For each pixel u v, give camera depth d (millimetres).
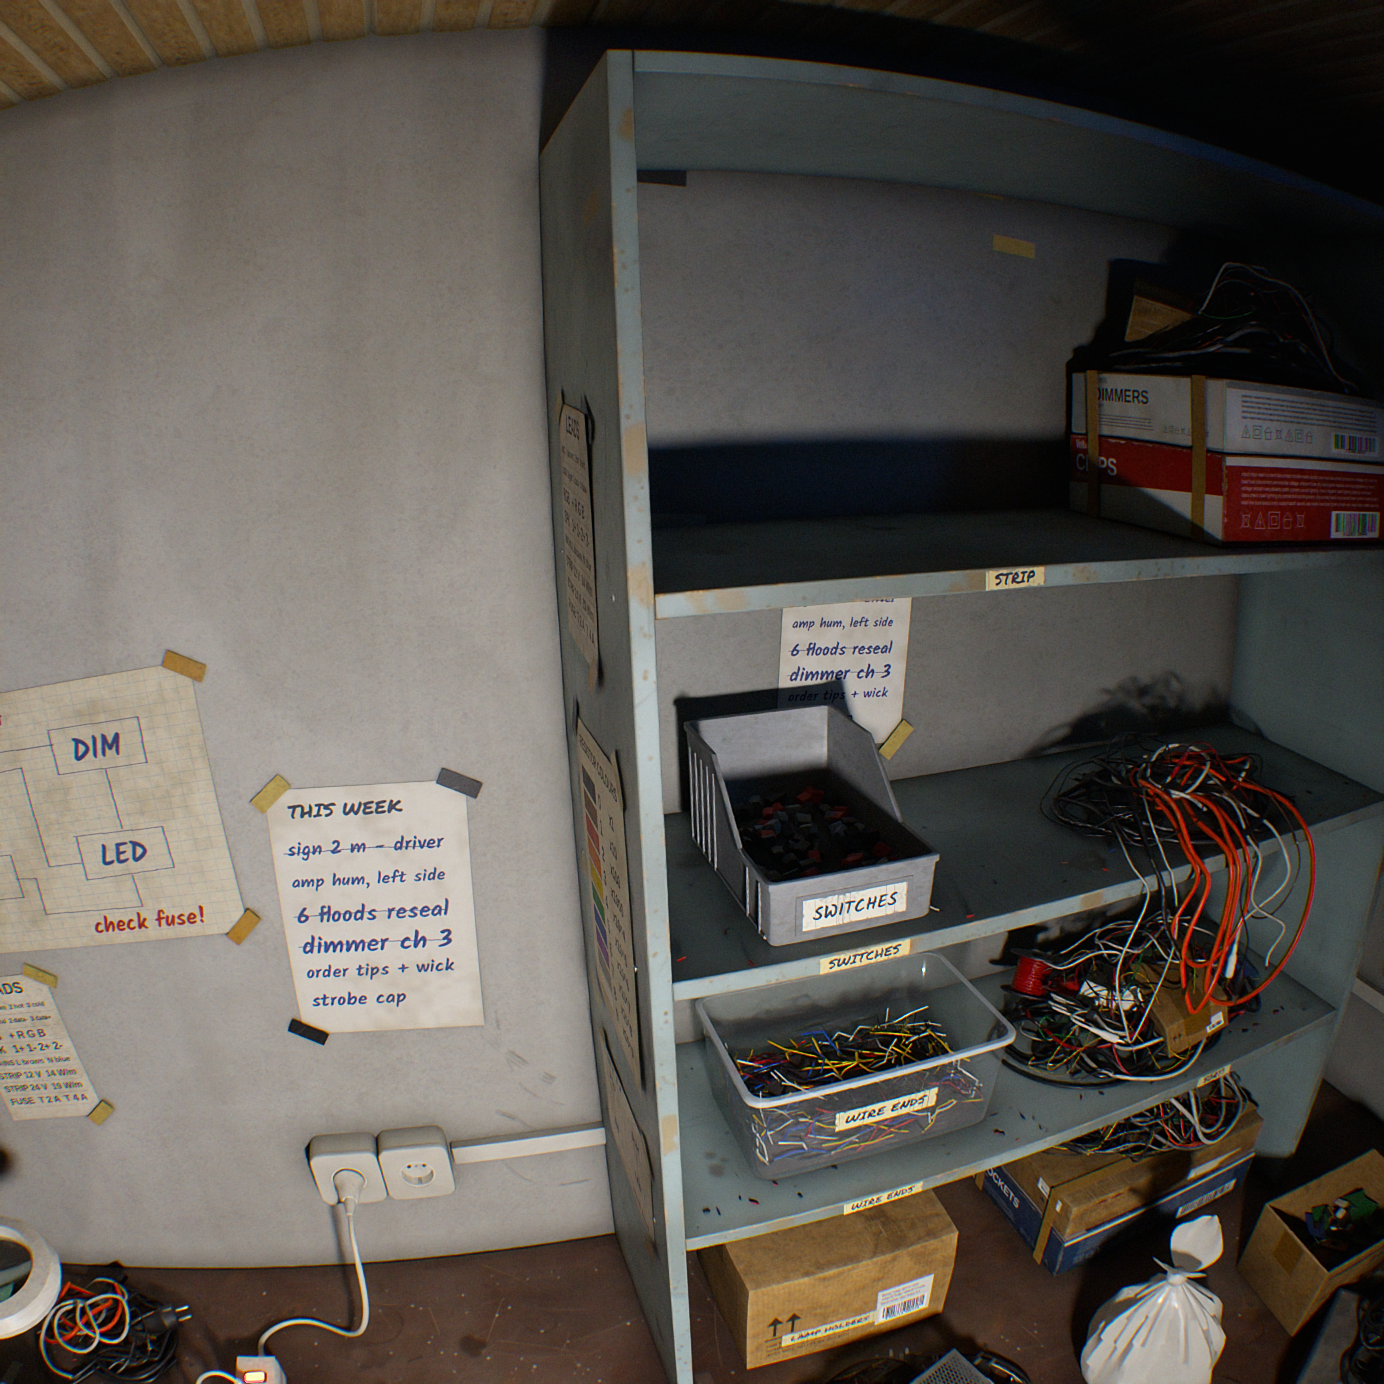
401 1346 1035
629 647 704
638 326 645
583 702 928
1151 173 807
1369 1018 1275
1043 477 1121
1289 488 859
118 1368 906
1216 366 879
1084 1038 1124
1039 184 929
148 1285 1068
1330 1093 1324
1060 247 1052
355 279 891
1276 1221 960
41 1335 893
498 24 837
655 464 1007
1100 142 722
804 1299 986
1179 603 1220
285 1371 965
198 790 976
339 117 839
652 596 695
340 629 977
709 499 1030
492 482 979
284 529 937
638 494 675
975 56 938
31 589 877
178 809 975
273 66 803
